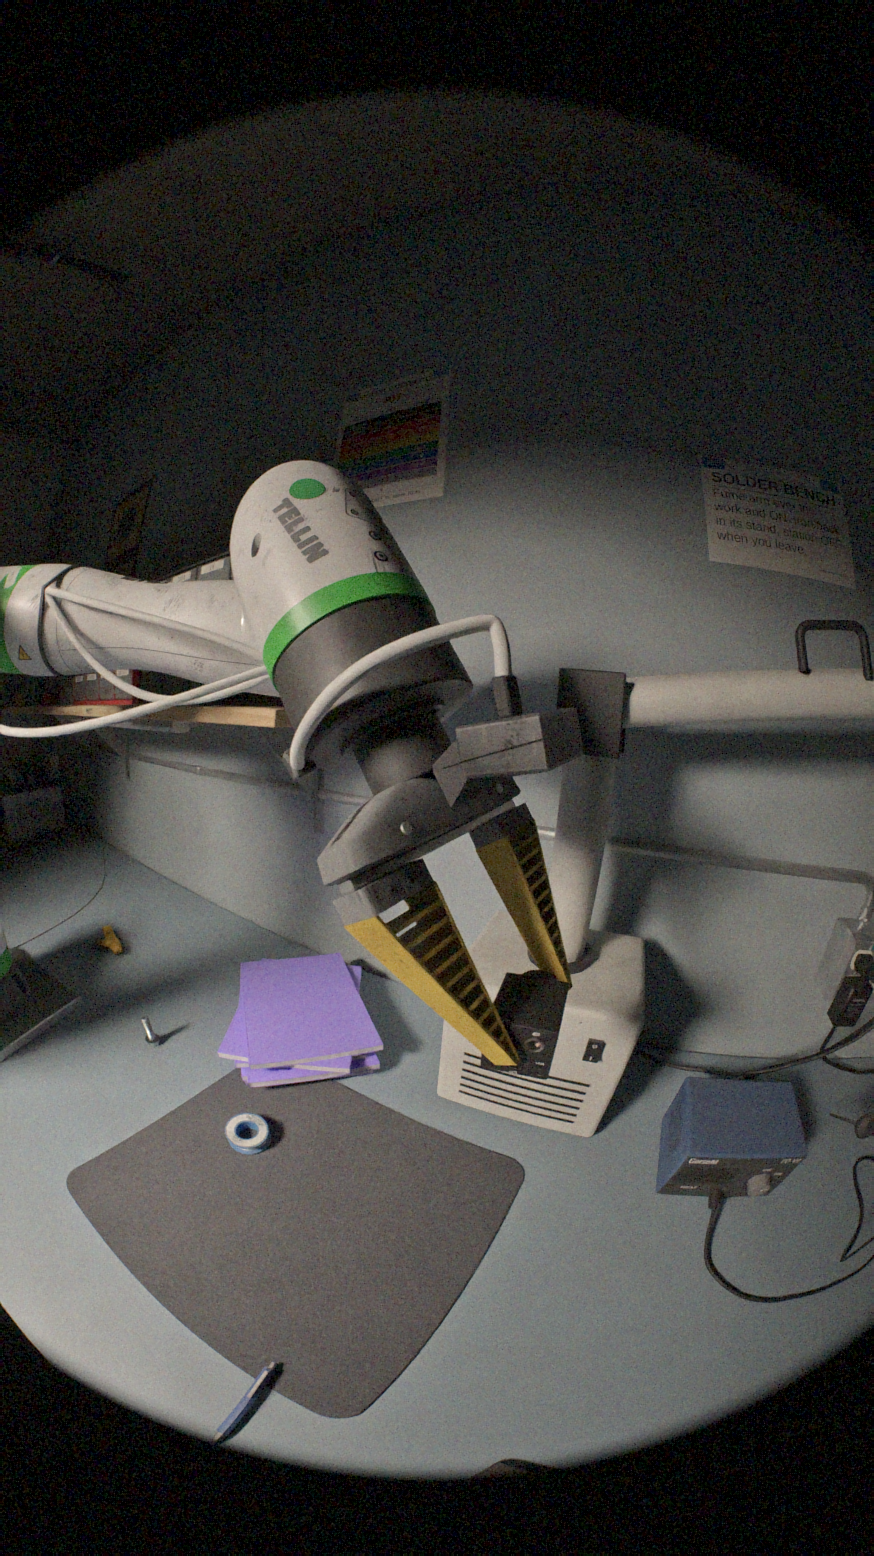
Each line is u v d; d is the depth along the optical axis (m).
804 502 0.329
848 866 0.379
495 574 0.527
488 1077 0.396
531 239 0.335
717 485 0.379
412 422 0.529
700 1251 0.177
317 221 0.390
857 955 0.327
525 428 0.466
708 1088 0.326
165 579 0.521
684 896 0.486
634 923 0.519
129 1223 0.174
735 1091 0.311
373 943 0.172
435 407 0.509
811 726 0.387
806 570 0.353
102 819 1.149
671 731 0.468
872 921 0.356
